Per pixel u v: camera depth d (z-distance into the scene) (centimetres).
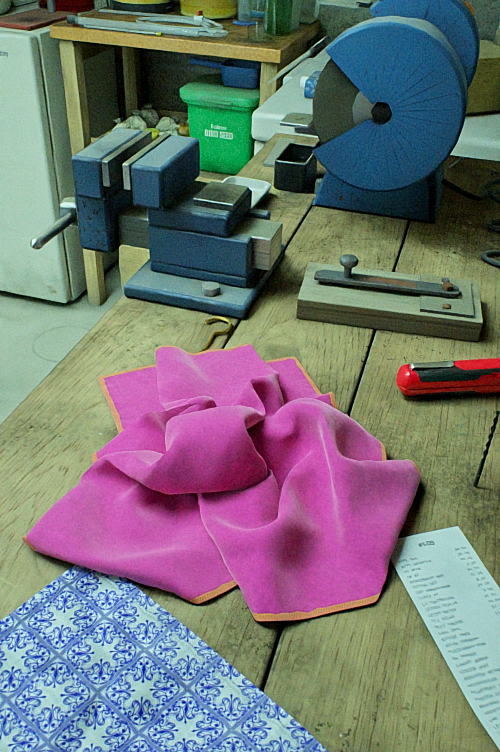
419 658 38.9
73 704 35.9
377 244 81.5
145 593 41.6
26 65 189.8
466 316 64.4
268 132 135.4
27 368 208.7
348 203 88.2
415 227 85.8
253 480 46.5
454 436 54.2
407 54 69.5
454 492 49.3
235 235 67.1
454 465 51.6
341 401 57.3
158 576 41.1
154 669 37.6
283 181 92.9
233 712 35.9
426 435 54.2
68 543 42.6
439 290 66.6
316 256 78.5
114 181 66.7
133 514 45.3
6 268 231.3
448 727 35.8
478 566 44.0
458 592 42.3
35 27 192.3
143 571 41.2
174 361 58.1
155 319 66.5
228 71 191.6
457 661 38.6
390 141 74.6
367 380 59.8
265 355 62.3
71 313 234.7
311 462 47.8
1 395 197.9
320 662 38.5
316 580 42.5
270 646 39.1
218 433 45.2
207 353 61.5
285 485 45.9
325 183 87.7
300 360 61.8
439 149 73.6
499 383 57.6
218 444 45.0
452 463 51.7
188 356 60.7
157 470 44.7
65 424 53.7
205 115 194.9
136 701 36.2
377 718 36.1
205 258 68.4
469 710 36.6
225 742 34.4
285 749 34.4
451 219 88.1
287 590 41.1
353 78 72.2
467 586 42.7
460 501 48.6
